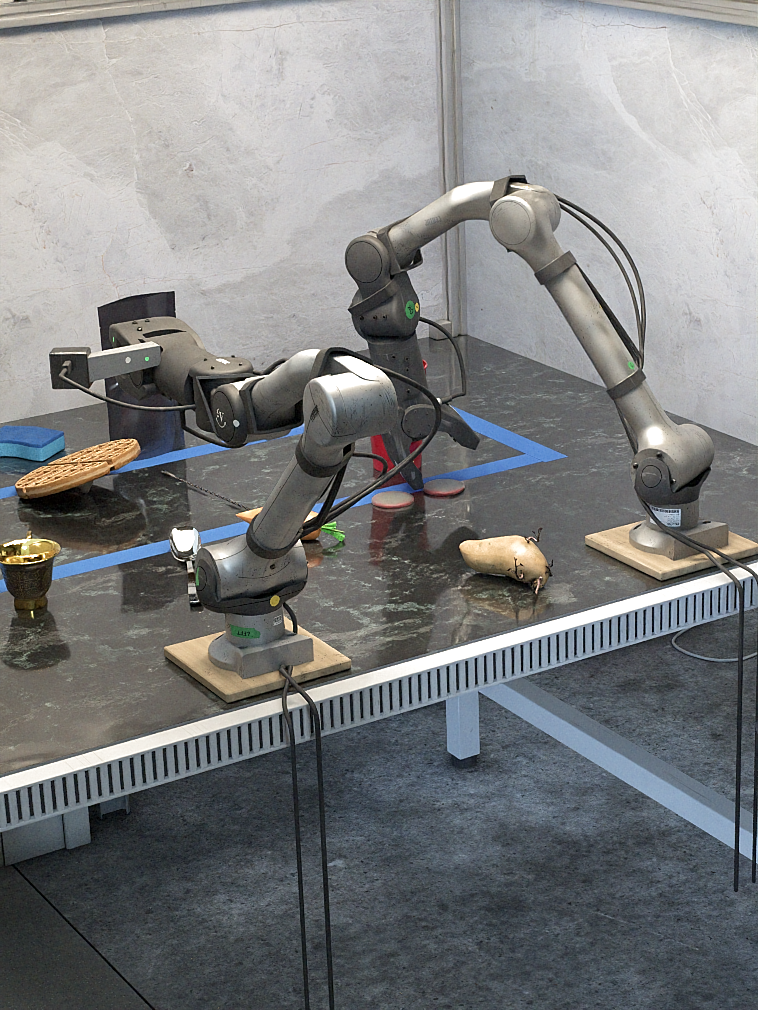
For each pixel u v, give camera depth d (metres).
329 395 2.086
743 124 2.981
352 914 3.468
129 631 2.551
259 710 2.344
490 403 3.329
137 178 3.331
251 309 3.498
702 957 3.315
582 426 3.208
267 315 3.516
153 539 2.833
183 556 2.765
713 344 3.135
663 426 2.674
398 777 3.905
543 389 3.387
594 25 3.219
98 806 3.787
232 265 3.458
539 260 2.673
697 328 3.159
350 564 2.726
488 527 2.830
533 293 3.501
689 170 3.100
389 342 2.840
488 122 3.509
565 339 3.451
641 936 3.377
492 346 3.623
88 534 2.859
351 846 3.675
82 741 2.282
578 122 3.302
